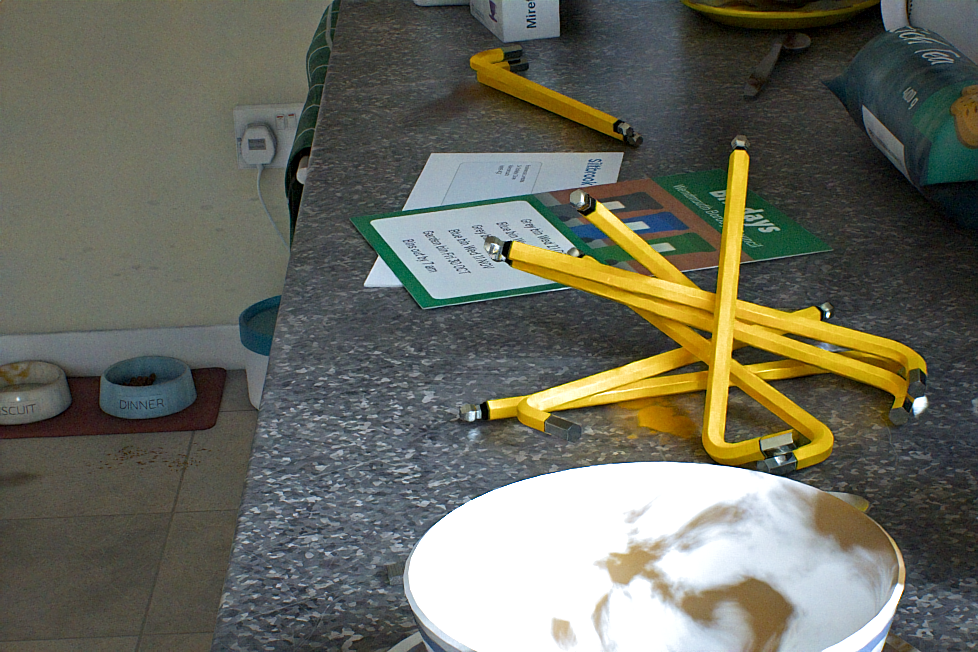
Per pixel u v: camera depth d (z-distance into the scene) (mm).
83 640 2768
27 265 3497
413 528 904
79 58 3388
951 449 950
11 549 3004
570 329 1094
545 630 763
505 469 951
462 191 1293
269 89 3407
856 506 885
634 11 1671
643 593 775
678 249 1186
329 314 1126
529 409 956
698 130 1387
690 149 1352
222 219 3475
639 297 1021
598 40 1598
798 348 1008
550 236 1214
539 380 1038
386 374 1052
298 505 928
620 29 1624
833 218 1227
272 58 3391
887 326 1080
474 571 751
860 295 1119
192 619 2805
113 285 3509
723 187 1278
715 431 953
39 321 3528
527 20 1602
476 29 1642
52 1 3359
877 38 1318
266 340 3316
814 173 1300
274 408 1021
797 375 1024
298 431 996
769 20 1580
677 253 1181
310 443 984
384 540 895
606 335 1085
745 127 1389
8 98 3408
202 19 3370
